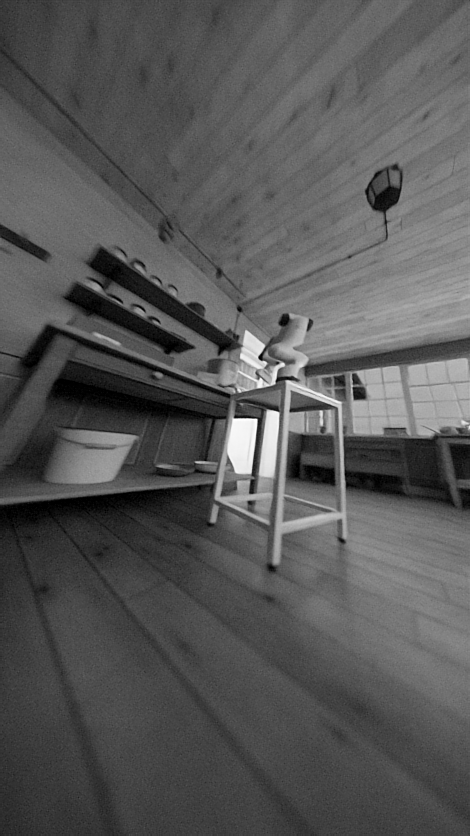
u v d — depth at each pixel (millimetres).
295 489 1850
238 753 219
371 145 1050
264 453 2729
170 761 209
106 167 1230
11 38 850
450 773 219
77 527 712
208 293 1936
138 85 935
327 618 413
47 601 392
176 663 303
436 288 1860
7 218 927
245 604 430
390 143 1038
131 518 835
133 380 772
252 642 347
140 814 178
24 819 171
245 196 1310
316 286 1959
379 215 1346
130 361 752
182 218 1472
